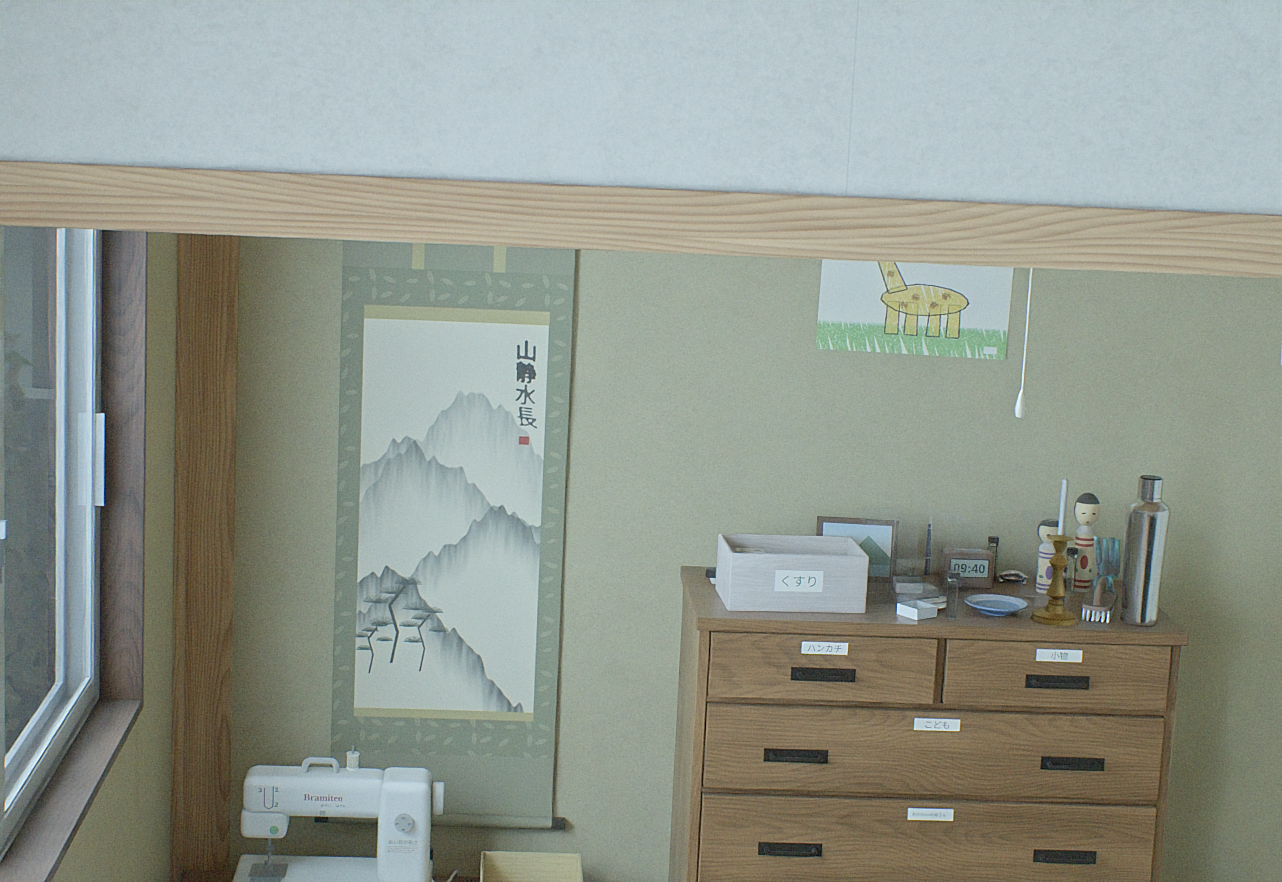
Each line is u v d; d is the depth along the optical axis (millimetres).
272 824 4524
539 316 4620
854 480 4723
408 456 4662
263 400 4635
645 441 4688
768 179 1786
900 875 4435
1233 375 4723
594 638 4756
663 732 4800
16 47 1740
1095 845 4444
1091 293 4678
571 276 4608
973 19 1771
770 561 4372
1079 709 4410
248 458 4654
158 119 1755
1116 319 4690
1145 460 4746
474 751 4777
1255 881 4923
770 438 4699
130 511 4105
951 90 1780
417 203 1768
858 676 4360
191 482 4645
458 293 4606
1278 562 4799
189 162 1762
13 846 3421
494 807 4800
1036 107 1786
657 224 1780
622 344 4650
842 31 1768
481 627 4734
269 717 4753
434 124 1766
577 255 4613
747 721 4365
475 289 4606
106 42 1743
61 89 1747
